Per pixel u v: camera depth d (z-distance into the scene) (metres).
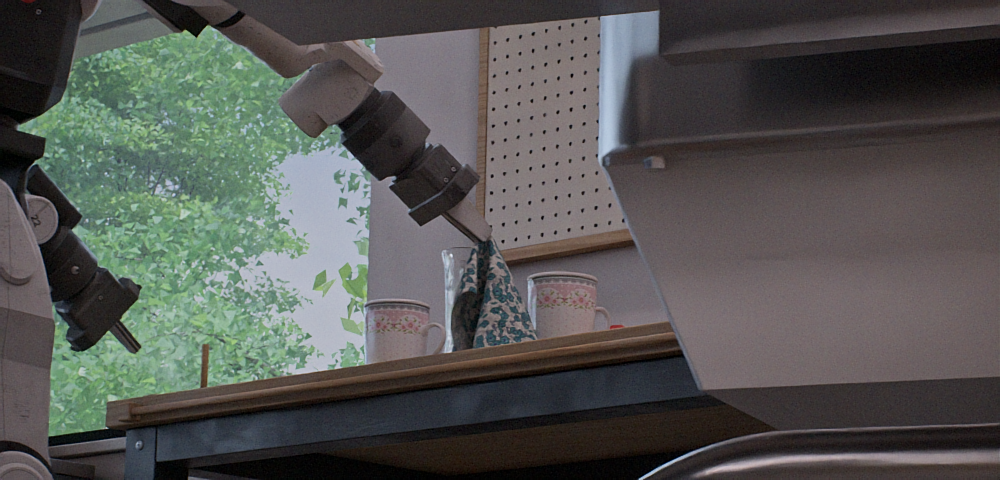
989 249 1.763
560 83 4.343
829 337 1.790
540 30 4.388
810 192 1.813
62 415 25.799
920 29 1.685
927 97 1.774
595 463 4.082
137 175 46.365
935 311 1.768
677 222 1.843
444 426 3.521
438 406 3.533
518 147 4.377
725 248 1.827
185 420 3.832
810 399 1.839
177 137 44.650
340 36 1.882
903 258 1.782
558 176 4.313
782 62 1.814
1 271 3.588
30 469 3.550
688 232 1.839
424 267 4.499
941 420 1.905
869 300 1.785
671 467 1.640
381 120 3.528
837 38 1.704
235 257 28.671
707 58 1.749
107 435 5.117
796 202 1.816
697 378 1.817
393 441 3.633
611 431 3.839
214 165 45.663
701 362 1.818
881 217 1.793
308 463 4.063
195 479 4.764
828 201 1.808
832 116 1.795
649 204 1.852
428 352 4.463
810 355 1.792
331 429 3.649
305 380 3.664
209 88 29.682
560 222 4.295
